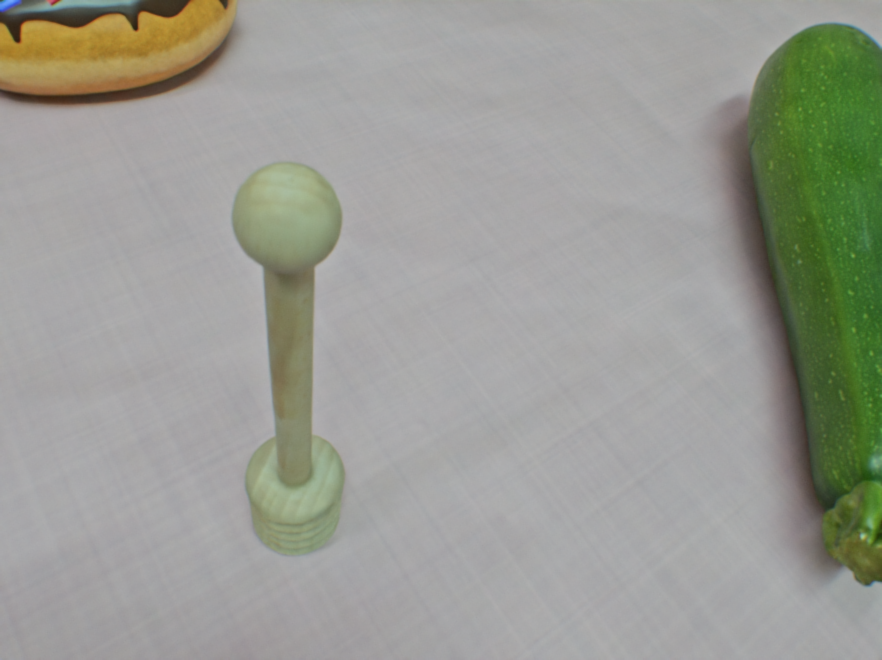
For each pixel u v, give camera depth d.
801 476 0.192
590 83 0.281
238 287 0.197
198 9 0.224
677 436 0.193
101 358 0.177
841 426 0.172
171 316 0.188
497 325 0.204
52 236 0.196
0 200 0.200
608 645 0.158
